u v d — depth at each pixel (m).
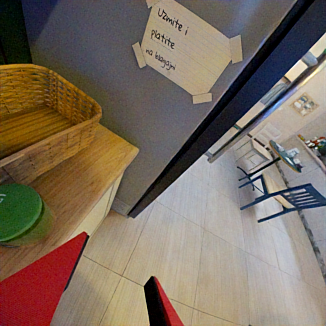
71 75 0.337
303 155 2.968
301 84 0.219
